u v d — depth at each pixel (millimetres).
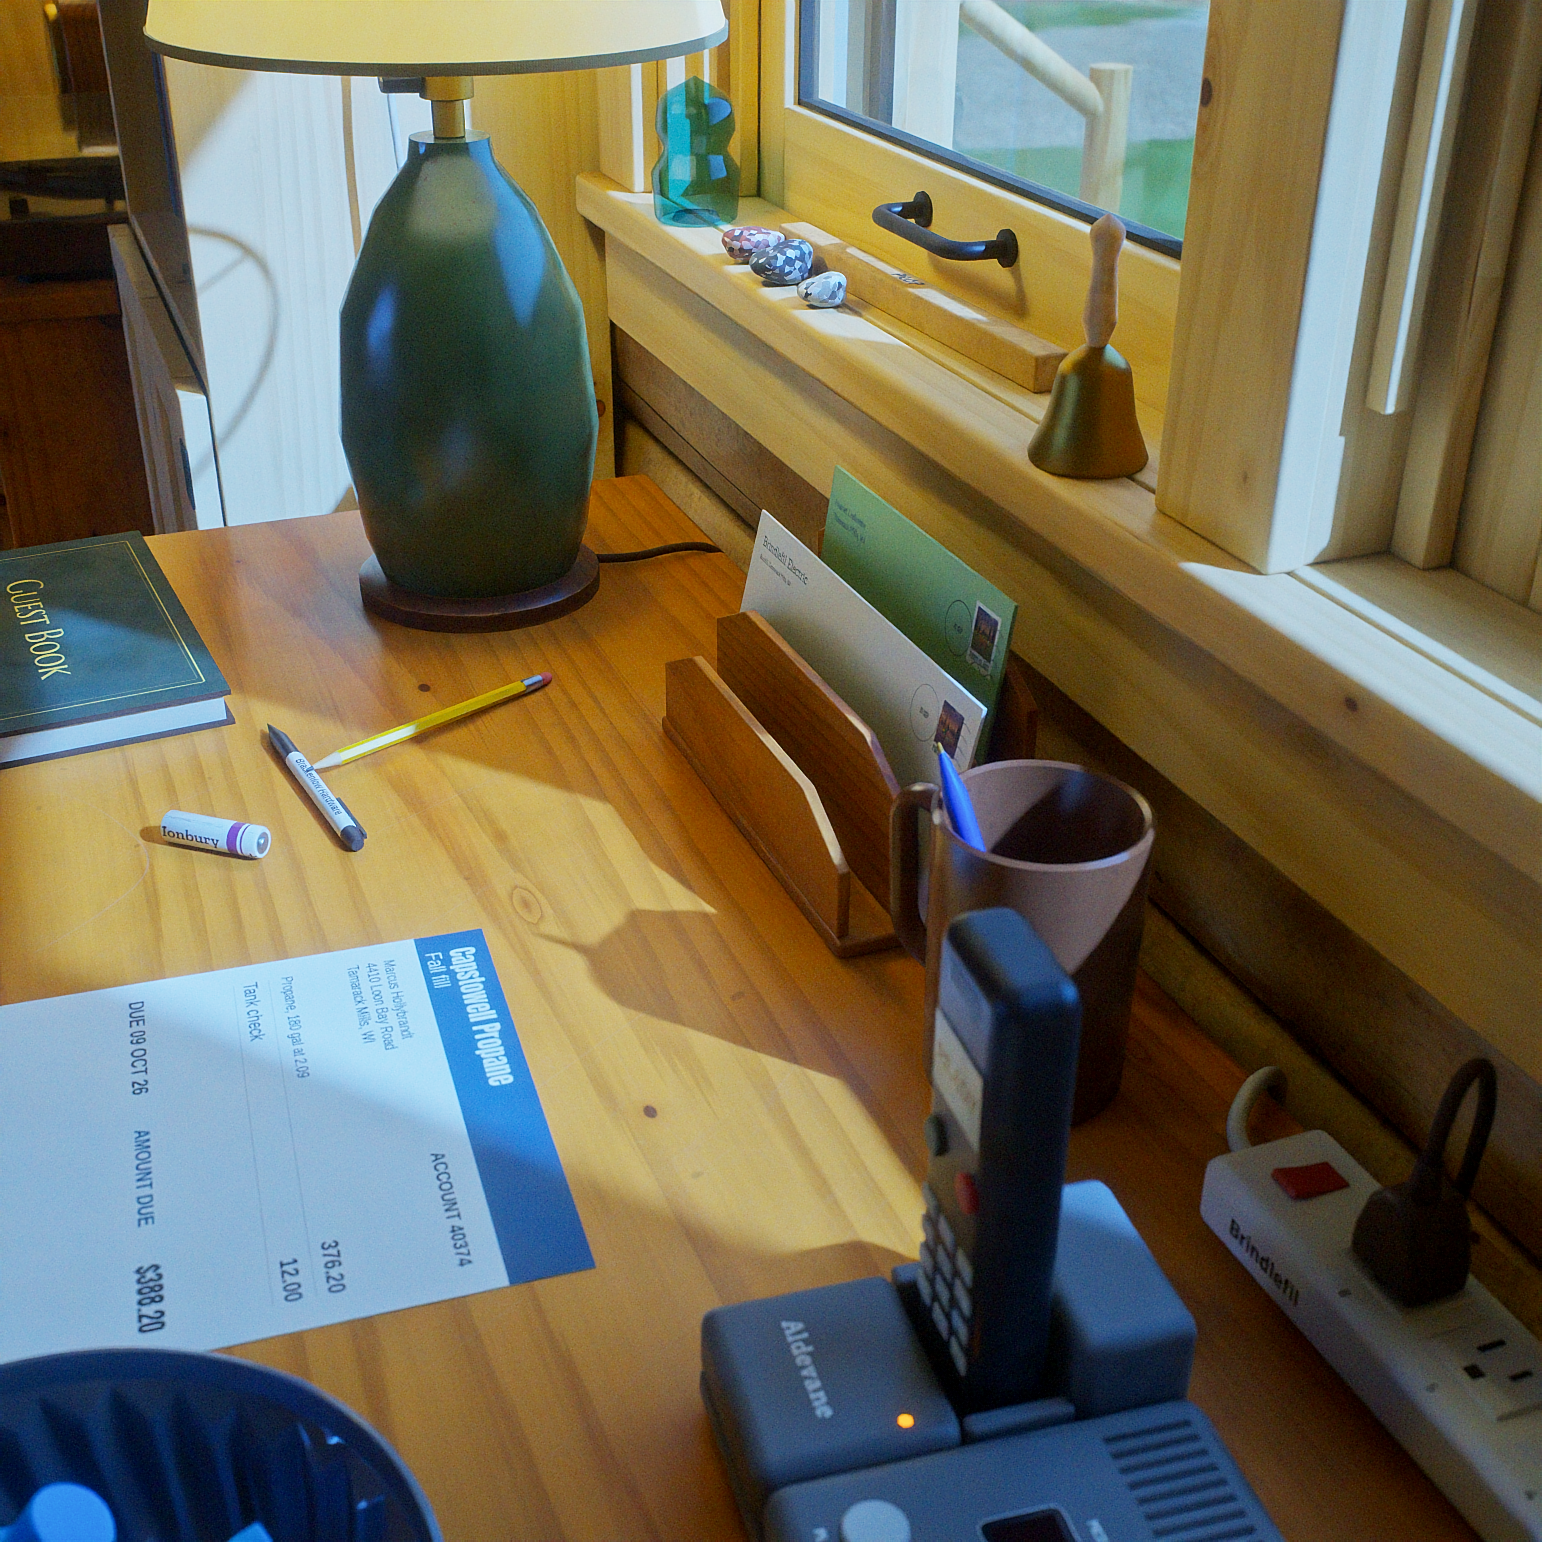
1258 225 665
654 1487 554
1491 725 593
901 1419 525
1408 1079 706
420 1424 575
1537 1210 655
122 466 1972
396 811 905
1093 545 765
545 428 1048
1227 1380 592
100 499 1979
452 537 1062
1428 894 635
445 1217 655
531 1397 584
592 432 1086
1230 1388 589
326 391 1380
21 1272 630
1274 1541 492
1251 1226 620
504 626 1088
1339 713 634
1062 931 651
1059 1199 506
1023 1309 519
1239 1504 501
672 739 967
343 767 943
